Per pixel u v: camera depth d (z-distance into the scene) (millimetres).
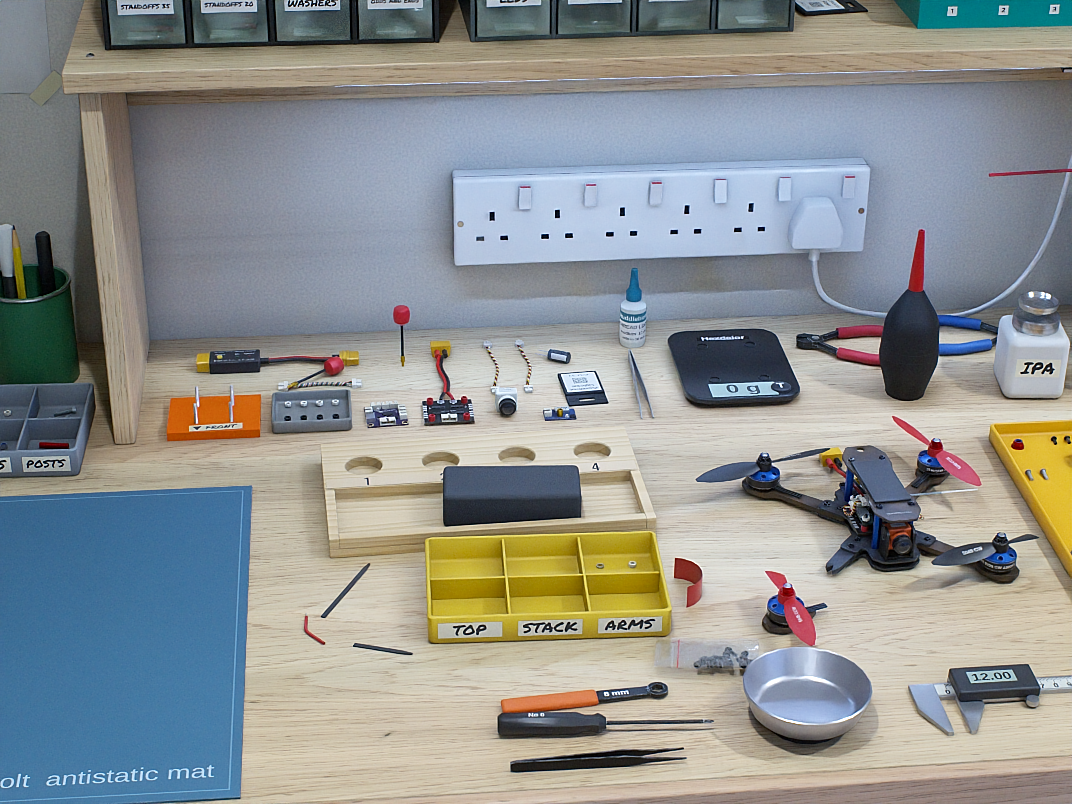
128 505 1656
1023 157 1922
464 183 1847
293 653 1482
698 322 1961
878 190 1924
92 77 1576
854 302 1979
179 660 1470
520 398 1825
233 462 1722
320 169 1856
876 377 1865
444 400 1814
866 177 1885
